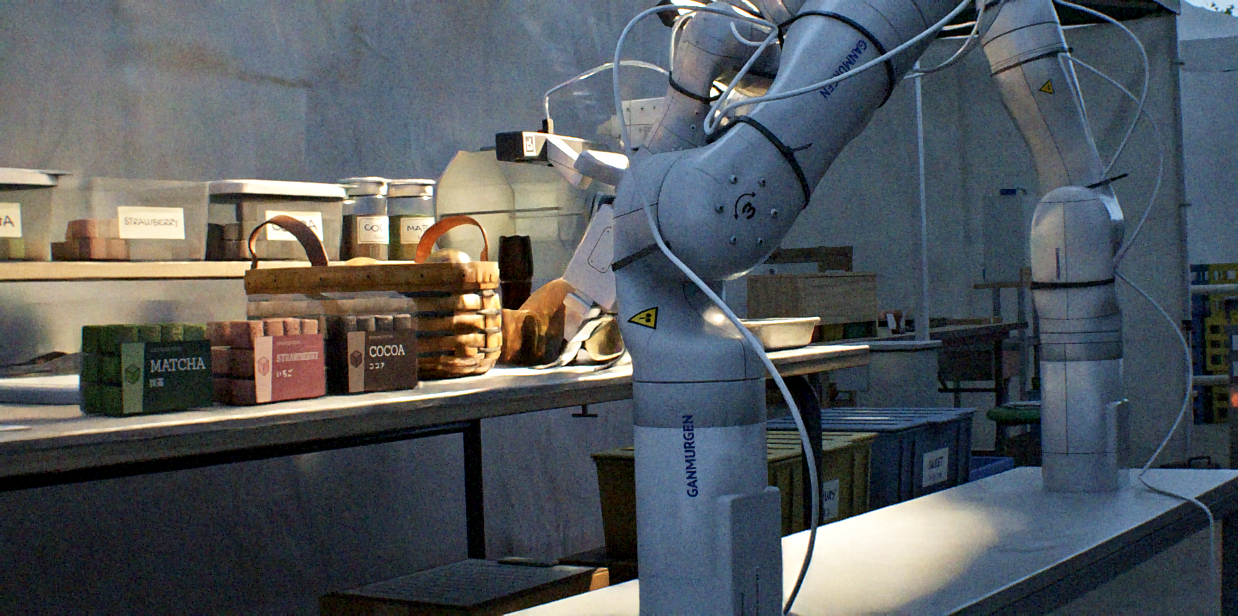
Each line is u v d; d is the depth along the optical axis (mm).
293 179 2182
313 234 1490
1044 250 1776
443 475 2408
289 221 1508
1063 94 1806
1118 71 7021
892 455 2574
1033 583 1282
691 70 1518
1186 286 6781
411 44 2406
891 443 2573
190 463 1783
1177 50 6804
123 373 1097
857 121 1189
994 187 7293
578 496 2714
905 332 5448
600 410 2791
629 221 1148
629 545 2303
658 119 1552
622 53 2871
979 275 7337
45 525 1795
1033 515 1598
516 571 2047
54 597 1798
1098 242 1747
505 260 1880
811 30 1190
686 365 1116
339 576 2215
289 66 2183
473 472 2215
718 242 1102
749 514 1123
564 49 2718
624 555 2309
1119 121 7007
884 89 1208
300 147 2197
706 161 1112
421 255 1700
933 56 7460
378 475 2280
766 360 1009
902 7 1209
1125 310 6976
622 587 1302
